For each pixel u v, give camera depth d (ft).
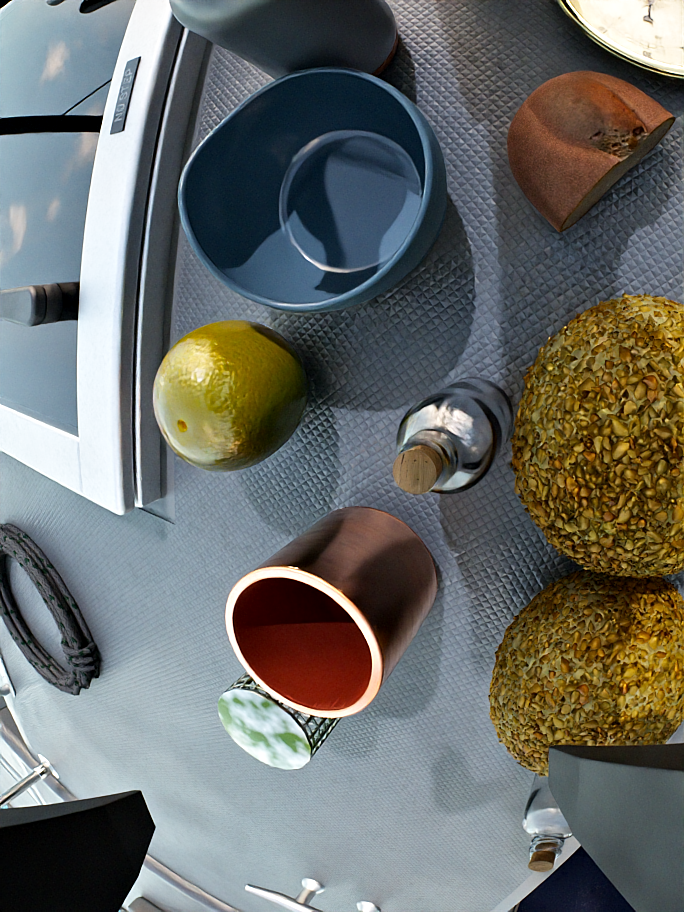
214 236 0.763
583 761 0.207
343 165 0.783
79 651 1.560
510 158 0.625
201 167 0.693
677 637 0.582
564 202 0.587
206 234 0.741
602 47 0.519
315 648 0.915
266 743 0.871
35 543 1.640
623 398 0.489
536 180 0.596
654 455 0.467
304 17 0.487
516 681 0.683
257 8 0.439
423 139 0.565
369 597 0.708
